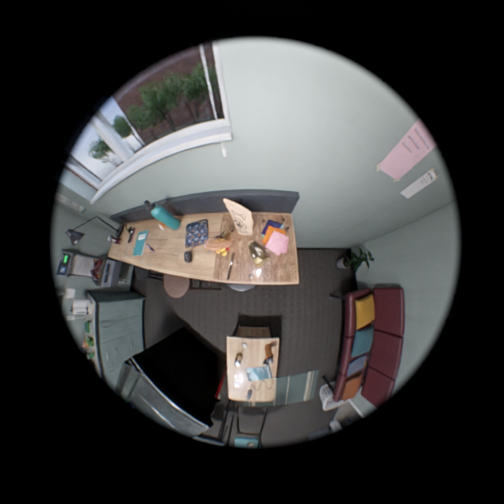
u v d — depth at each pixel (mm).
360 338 533
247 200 459
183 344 701
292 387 660
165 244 491
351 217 565
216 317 1140
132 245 492
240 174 360
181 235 510
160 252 473
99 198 254
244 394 441
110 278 635
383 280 707
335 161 249
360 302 695
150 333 919
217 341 1005
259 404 527
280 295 1250
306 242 1160
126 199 366
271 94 103
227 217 541
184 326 1055
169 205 455
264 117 161
